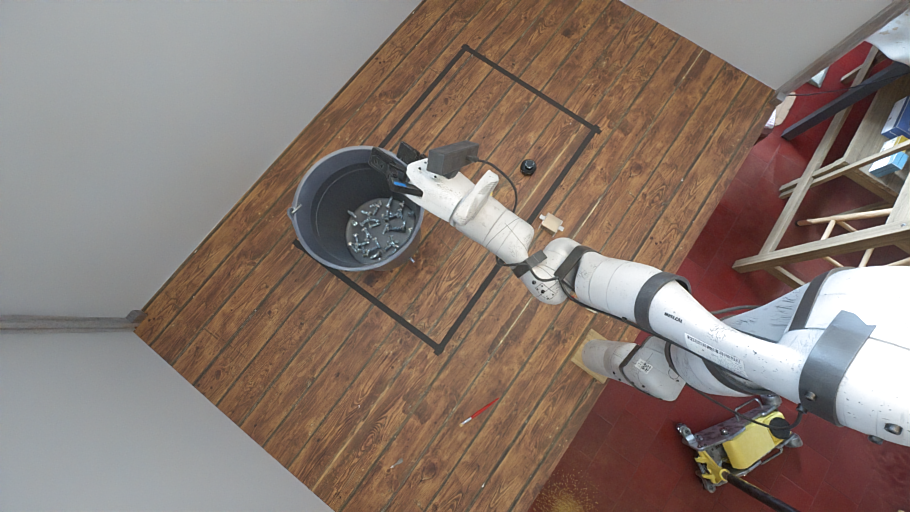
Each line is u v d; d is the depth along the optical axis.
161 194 0.777
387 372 0.887
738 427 1.472
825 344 0.204
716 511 1.509
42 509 0.455
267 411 0.869
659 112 1.034
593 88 1.052
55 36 0.491
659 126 1.025
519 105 1.041
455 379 0.883
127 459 0.597
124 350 0.827
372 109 1.040
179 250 0.913
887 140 1.498
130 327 0.901
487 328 0.908
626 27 1.097
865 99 1.922
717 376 0.361
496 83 1.056
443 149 0.441
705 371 0.378
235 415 0.867
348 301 0.924
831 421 0.220
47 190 0.593
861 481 1.529
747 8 0.926
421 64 1.071
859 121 1.894
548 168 0.999
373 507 0.824
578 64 1.069
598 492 1.528
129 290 0.856
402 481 0.836
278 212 0.976
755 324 0.320
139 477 0.583
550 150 1.010
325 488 0.833
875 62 1.764
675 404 1.601
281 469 0.829
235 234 0.963
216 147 0.823
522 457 0.845
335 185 0.832
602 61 1.071
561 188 0.986
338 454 0.848
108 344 0.809
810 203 1.797
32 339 0.678
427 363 0.891
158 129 0.689
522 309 0.918
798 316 0.237
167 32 0.603
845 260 1.735
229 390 0.879
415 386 0.880
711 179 0.990
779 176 1.828
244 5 0.683
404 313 0.917
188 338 0.906
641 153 1.007
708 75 1.060
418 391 0.877
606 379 0.881
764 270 1.726
